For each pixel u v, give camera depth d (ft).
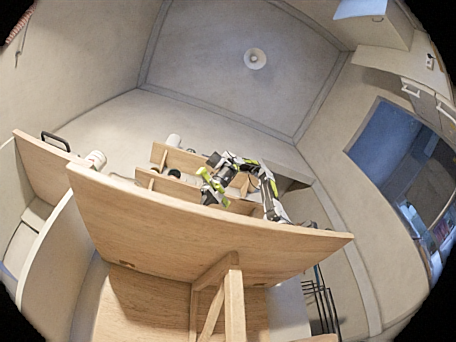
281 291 2.209
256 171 2.676
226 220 0.968
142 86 7.428
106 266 1.614
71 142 2.912
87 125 3.606
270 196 2.204
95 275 1.441
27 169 1.267
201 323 1.454
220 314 1.625
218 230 1.031
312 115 8.263
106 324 0.987
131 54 5.212
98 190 0.834
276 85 7.660
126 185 0.862
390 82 3.570
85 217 1.031
